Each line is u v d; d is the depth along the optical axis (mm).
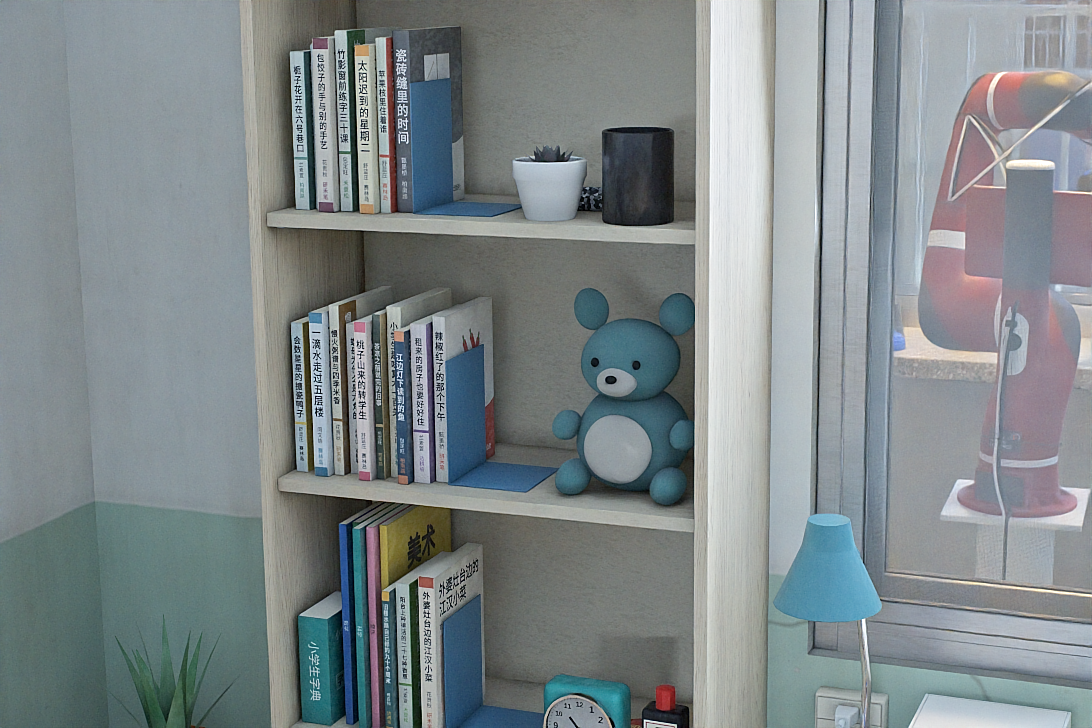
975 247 2173
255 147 2167
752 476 2215
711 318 2012
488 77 2323
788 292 2240
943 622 2270
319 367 2234
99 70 2534
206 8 2455
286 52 2214
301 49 2247
